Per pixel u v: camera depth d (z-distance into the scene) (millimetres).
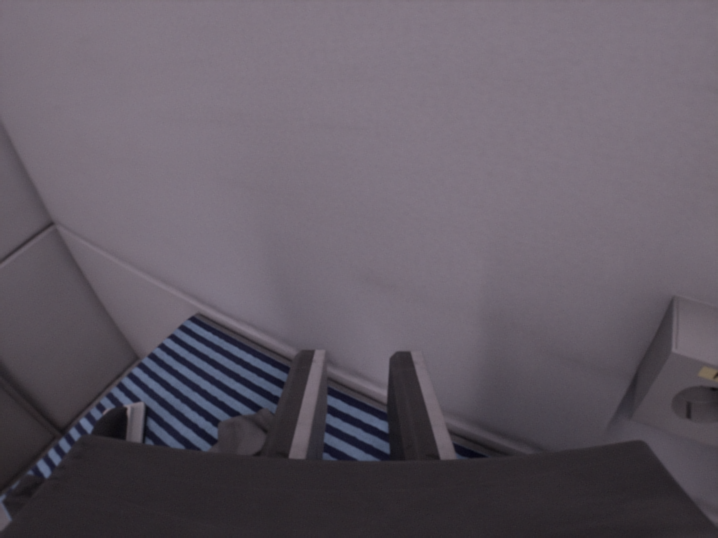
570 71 191
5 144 882
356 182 328
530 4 180
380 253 363
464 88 232
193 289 668
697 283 212
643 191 205
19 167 933
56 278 1116
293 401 89
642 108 179
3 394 1012
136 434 508
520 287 300
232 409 548
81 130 569
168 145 448
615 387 300
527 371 349
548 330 308
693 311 212
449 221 301
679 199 193
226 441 465
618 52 169
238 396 564
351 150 311
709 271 202
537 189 246
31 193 984
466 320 354
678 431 221
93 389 1308
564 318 292
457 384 419
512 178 251
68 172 720
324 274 430
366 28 240
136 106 437
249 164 388
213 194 456
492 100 227
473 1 195
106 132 521
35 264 1045
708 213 186
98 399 1334
